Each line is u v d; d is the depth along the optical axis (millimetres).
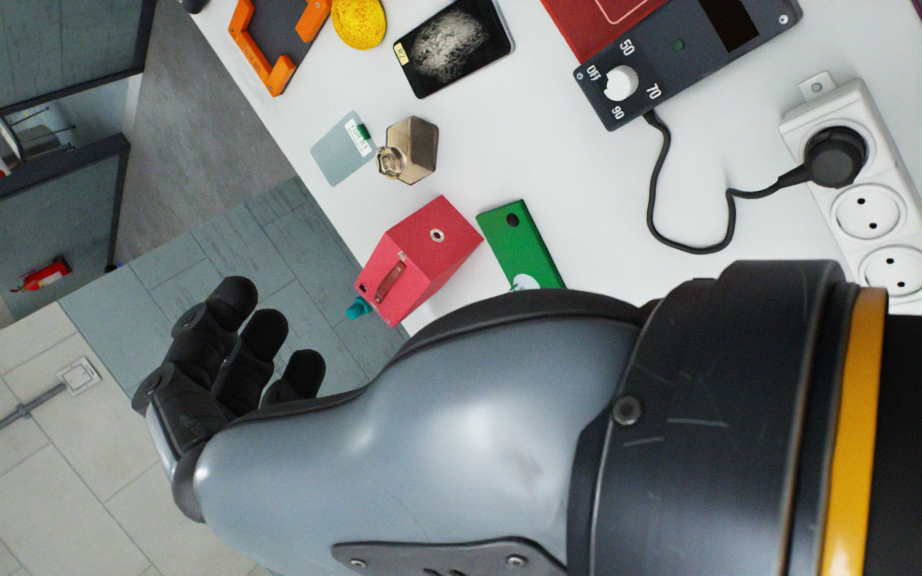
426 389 72
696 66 385
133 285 1579
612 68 426
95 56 2468
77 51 2349
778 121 394
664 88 408
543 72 500
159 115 3008
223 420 129
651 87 415
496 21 492
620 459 56
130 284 1575
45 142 4607
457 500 70
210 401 137
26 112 4995
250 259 1822
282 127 819
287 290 1872
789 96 380
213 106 2555
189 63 2490
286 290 1870
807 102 370
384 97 648
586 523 60
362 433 79
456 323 76
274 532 92
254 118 2376
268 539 94
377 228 800
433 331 78
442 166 649
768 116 397
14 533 1251
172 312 1627
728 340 53
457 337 74
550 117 521
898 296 365
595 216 549
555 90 502
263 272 1838
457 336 74
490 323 72
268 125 841
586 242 574
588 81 445
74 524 1331
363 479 78
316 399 99
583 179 535
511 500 68
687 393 52
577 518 61
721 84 407
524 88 522
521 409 65
